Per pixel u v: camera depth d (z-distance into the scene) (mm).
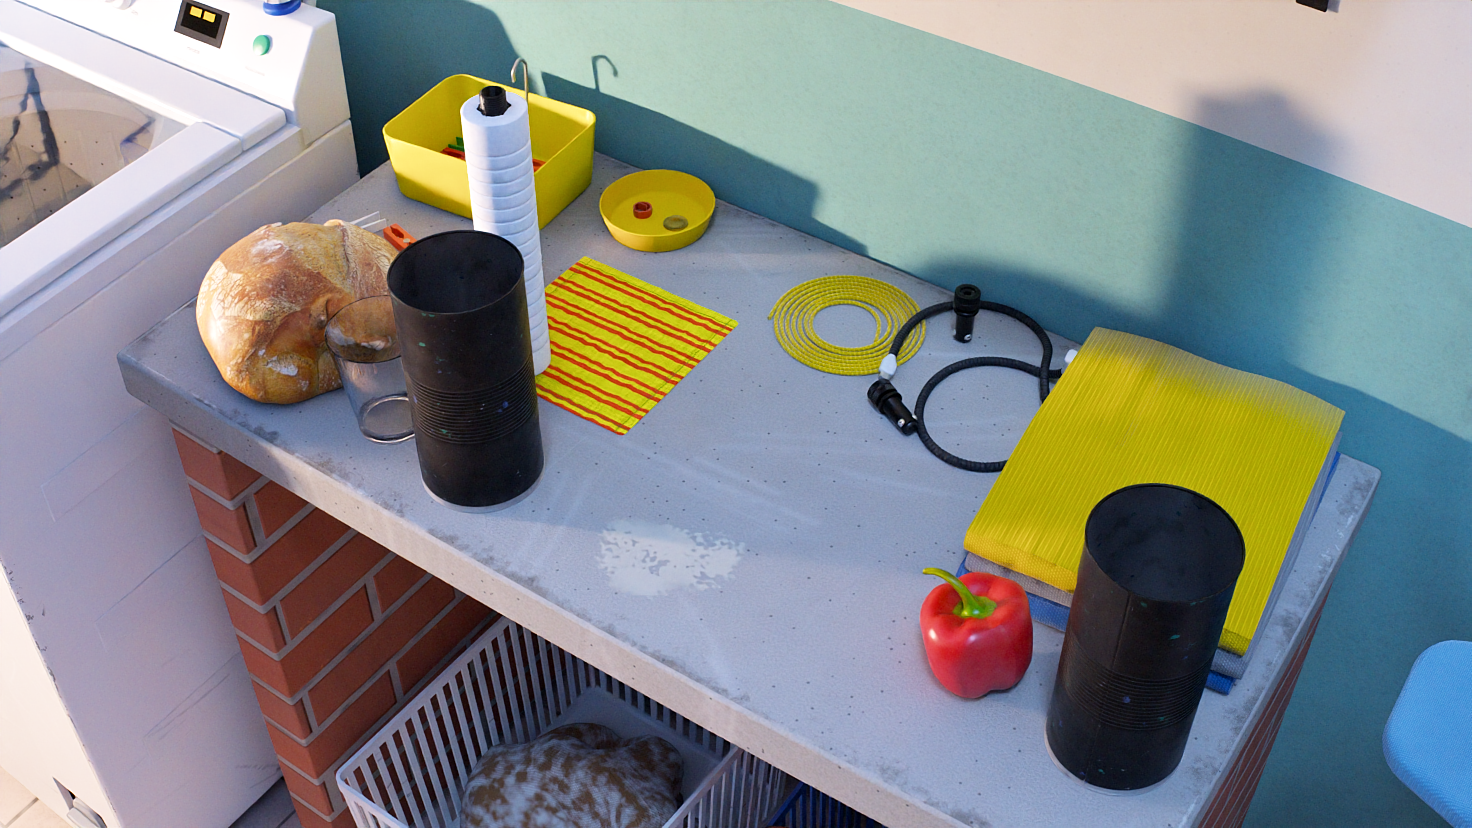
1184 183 1310
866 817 2097
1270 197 1268
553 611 1248
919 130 1442
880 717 1164
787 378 1433
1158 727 1059
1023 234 1439
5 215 1948
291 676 1753
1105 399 1308
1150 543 1084
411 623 1915
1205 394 1309
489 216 1322
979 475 1343
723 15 1499
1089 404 1305
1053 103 1343
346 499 1347
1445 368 1254
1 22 1841
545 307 1412
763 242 1577
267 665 1748
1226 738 1142
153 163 1601
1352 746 1540
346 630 1809
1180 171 1306
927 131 1438
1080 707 1075
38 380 1505
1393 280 1240
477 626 2042
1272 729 1505
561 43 1643
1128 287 1403
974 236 1474
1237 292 1338
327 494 1363
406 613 1898
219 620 1868
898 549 1284
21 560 1567
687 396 1417
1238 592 1160
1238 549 1017
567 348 1464
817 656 1207
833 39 1440
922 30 1379
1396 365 1281
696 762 2161
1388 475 1344
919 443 1372
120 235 1545
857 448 1368
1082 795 1110
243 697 1958
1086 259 1413
